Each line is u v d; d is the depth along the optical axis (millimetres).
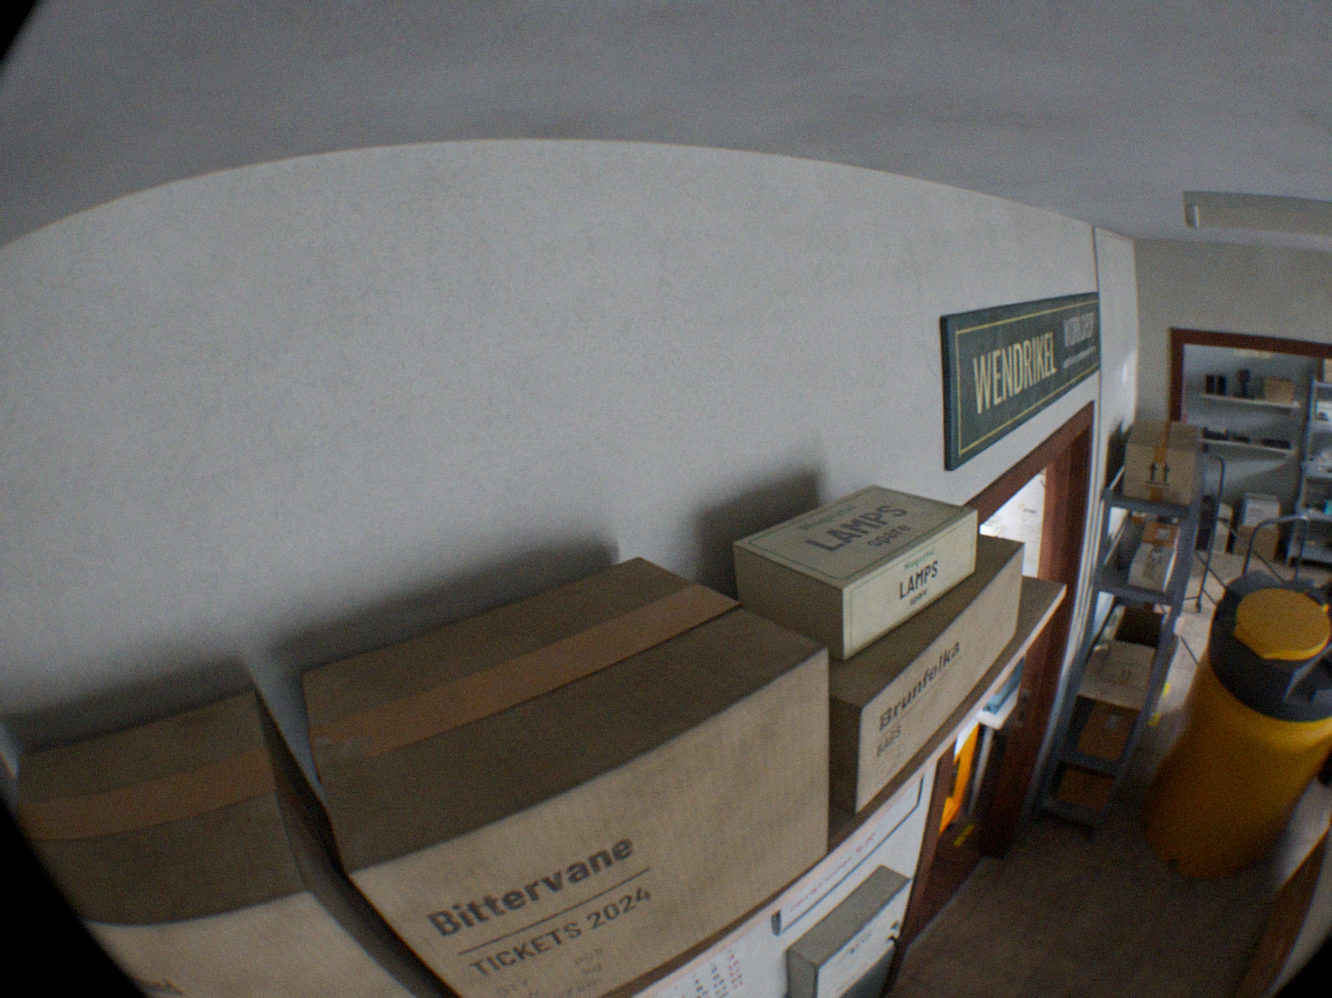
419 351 400
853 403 741
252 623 322
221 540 307
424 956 195
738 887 336
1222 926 1025
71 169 145
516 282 444
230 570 311
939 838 2282
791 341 654
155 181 234
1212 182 608
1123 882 1613
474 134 388
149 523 266
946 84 366
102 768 171
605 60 296
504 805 233
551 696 322
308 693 311
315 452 354
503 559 459
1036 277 1178
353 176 345
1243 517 3903
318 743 261
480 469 441
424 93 284
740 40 287
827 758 371
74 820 109
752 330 614
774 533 576
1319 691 1082
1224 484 4246
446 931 204
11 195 108
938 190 853
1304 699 1138
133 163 193
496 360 441
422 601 415
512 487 460
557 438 483
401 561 402
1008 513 2702
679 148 529
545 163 445
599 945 266
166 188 248
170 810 169
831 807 453
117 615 242
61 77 75
